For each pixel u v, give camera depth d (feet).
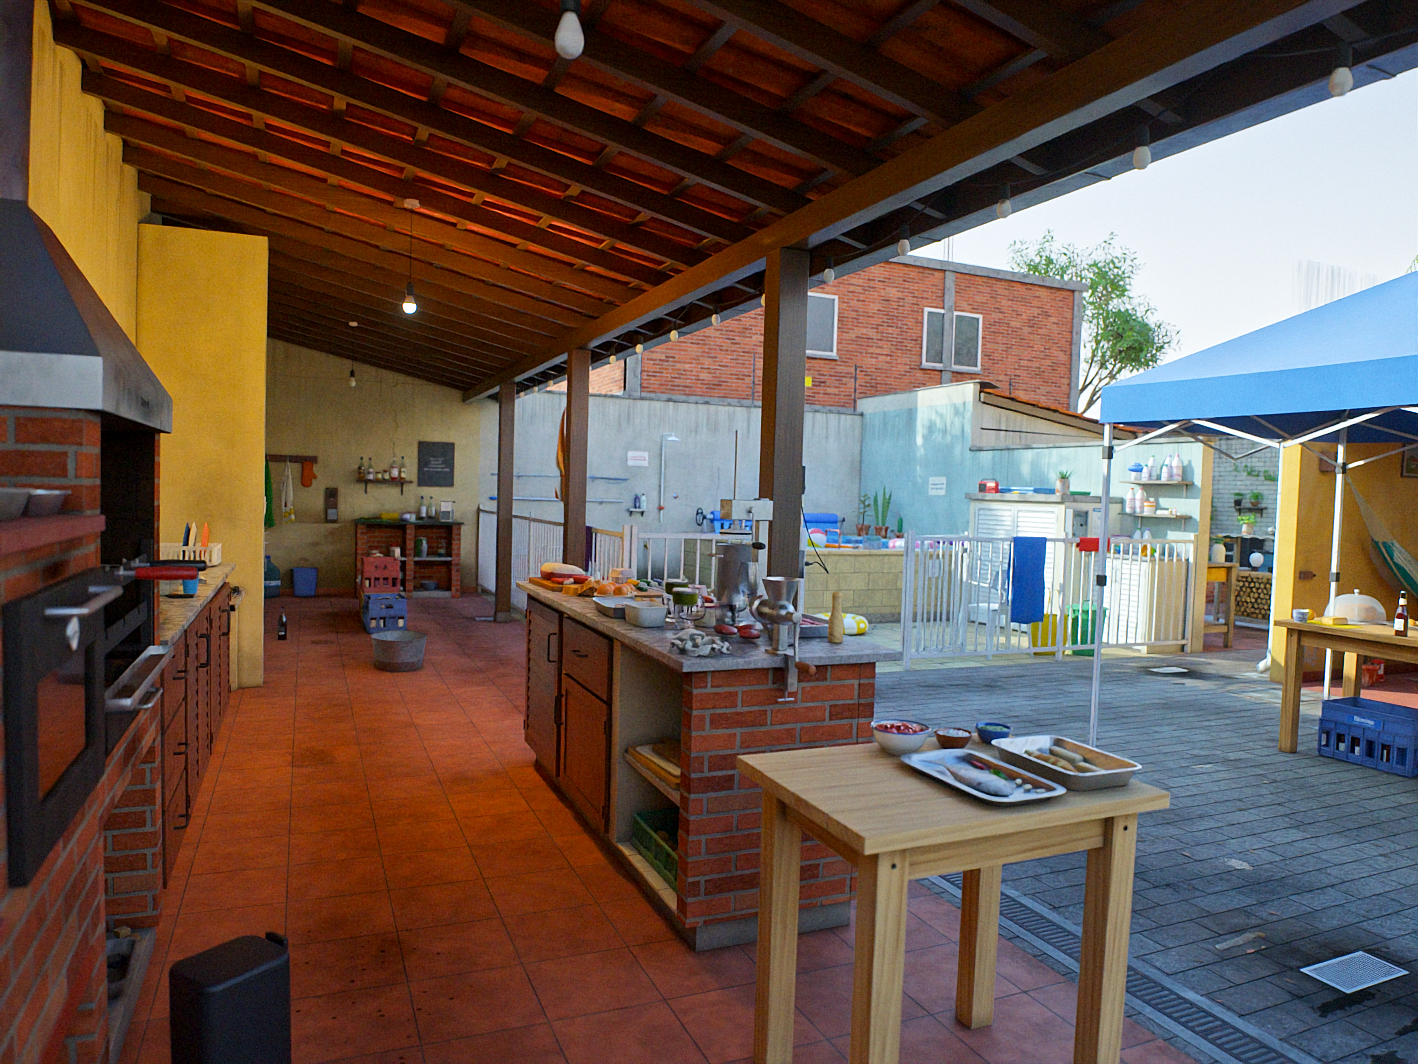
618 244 16.884
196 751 12.097
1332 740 16.959
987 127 8.941
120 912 8.580
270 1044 6.459
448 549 38.311
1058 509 30.762
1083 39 7.907
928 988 8.626
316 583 36.996
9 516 4.826
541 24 9.569
